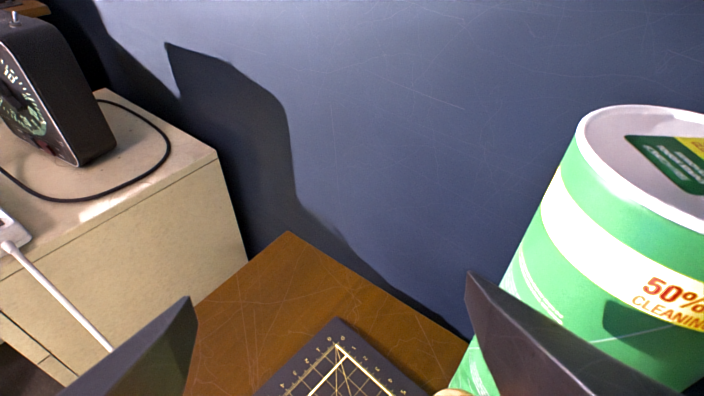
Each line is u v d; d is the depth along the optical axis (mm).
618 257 93
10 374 938
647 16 237
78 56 907
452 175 403
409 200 465
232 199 805
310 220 646
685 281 85
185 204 644
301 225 676
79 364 606
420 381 227
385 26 355
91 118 572
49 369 568
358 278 283
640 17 240
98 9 704
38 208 532
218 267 785
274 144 585
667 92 252
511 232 396
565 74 284
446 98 357
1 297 470
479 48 312
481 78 325
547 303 118
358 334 249
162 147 650
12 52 464
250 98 557
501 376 84
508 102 322
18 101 549
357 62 398
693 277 83
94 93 795
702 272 82
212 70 579
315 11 396
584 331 109
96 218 526
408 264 540
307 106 487
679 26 231
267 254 299
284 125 541
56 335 552
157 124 706
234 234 782
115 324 631
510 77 310
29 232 498
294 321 256
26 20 508
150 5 586
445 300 532
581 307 107
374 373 228
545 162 331
